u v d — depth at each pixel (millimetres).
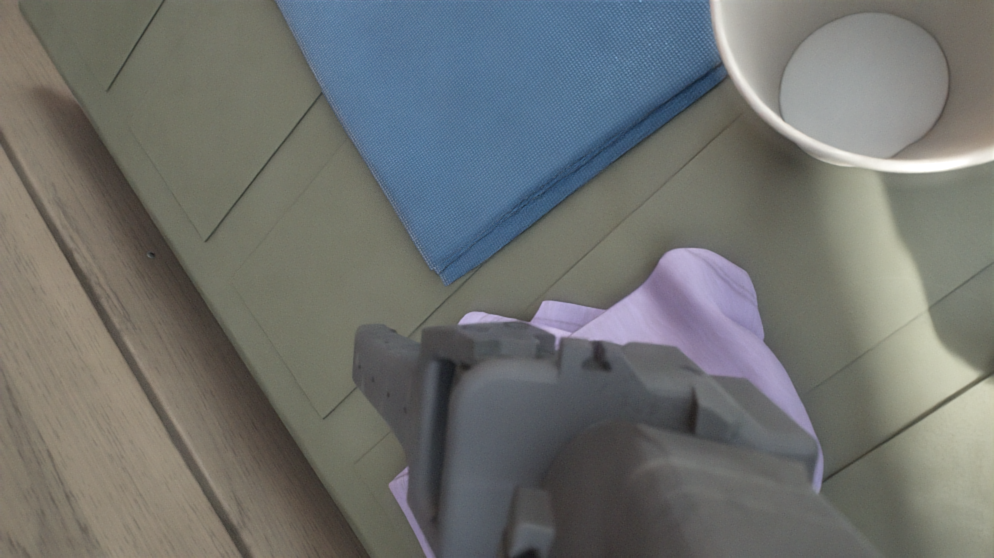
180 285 504
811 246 268
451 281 338
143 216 527
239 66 394
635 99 289
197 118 411
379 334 172
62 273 431
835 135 255
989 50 204
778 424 113
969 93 217
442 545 112
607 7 294
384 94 345
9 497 318
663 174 293
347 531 457
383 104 345
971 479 249
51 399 367
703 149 284
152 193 434
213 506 405
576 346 105
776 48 237
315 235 376
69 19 459
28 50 564
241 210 401
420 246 340
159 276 494
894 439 259
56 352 389
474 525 111
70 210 474
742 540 53
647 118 291
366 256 362
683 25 279
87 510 340
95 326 422
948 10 220
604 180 305
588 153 300
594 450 79
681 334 278
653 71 285
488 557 112
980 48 210
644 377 107
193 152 414
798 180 269
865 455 264
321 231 374
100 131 455
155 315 465
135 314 453
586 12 298
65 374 384
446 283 339
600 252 306
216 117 404
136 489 367
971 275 245
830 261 265
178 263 519
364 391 164
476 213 325
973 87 214
